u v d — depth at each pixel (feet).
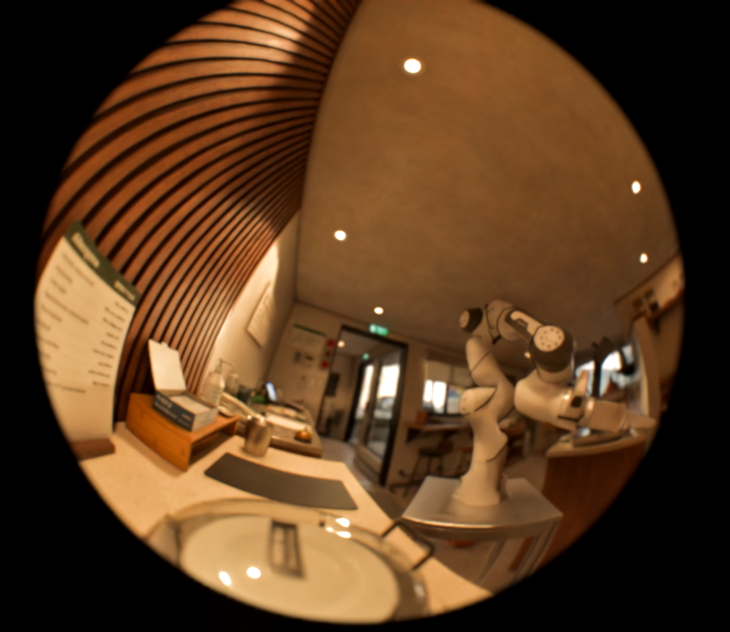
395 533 0.500
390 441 6.283
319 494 0.899
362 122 1.985
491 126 1.474
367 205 3.362
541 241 2.742
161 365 0.832
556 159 1.300
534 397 0.781
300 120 1.640
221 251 1.575
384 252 4.385
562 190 1.653
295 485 0.944
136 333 0.650
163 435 0.518
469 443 6.806
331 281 5.909
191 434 0.651
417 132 1.967
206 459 0.755
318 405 5.980
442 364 8.272
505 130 1.420
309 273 5.758
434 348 8.804
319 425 12.758
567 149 1.019
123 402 0.437
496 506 0.635
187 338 1.326
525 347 7.367
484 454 1.086
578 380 0.510
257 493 0.657
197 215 1.016
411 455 5.925
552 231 2.420
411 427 6.005
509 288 4.288
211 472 0.630
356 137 2.223
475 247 3.558
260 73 0.591
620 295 2.260
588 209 1.529
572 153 1.004
